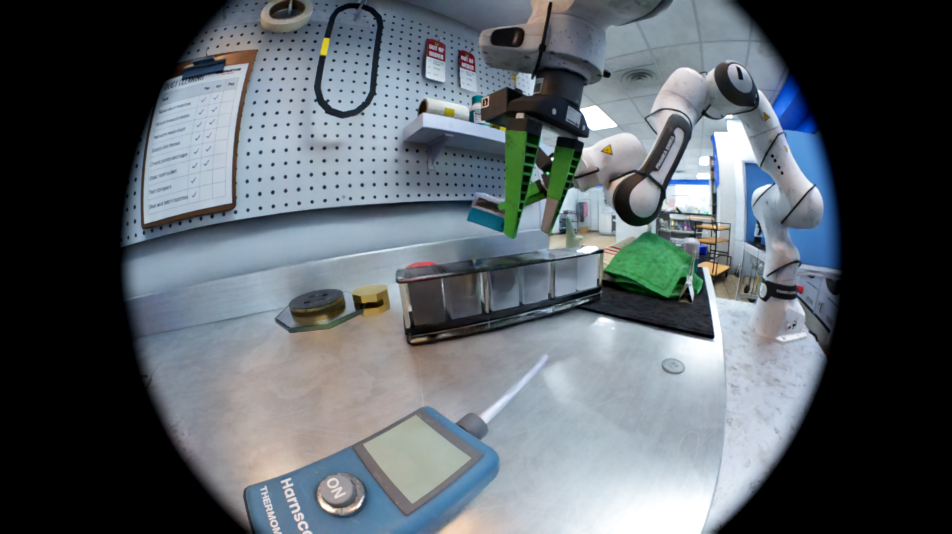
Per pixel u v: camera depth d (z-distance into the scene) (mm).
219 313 244
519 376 187
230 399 108
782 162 207
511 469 99
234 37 152
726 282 2475
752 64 824
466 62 517
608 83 2428
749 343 299
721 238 2768
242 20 143
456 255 585
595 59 155
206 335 191
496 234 671
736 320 406
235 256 281
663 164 336
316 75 280
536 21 152
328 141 359
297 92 294
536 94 198
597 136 4825
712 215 4468
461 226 618
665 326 222
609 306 301
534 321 290
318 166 356
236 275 271
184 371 105
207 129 182
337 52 319
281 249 345
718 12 540
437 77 472
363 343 243
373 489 64
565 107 190
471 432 110
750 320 357
